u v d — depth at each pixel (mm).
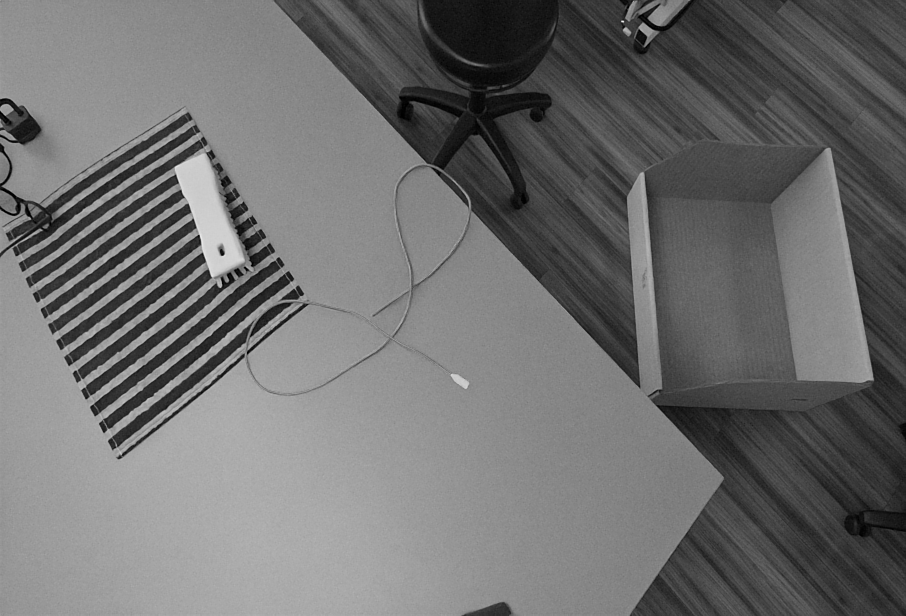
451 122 2069
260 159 1099
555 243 1945
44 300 1009
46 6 1189
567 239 1950
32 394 967
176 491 928
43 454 940
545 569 906
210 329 1000
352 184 1088
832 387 1554
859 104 2123
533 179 2011
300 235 1057
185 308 1010
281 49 1170
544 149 2045
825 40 2201
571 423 970
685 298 1894
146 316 1005
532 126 2071
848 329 1601
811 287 1764
